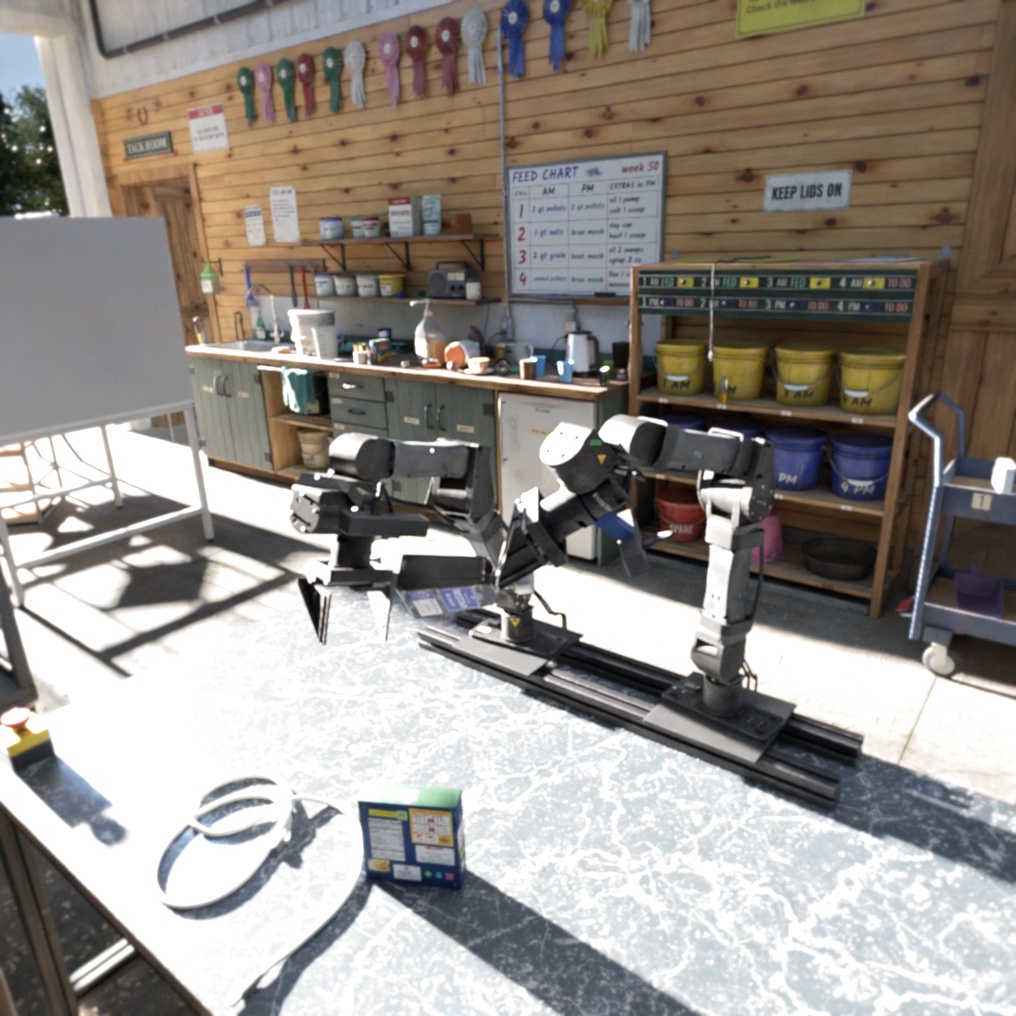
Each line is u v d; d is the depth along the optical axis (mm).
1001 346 3003
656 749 1261
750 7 3255
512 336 4471
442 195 4524
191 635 3337
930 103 2973
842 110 3159
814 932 924
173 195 6862
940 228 3068
